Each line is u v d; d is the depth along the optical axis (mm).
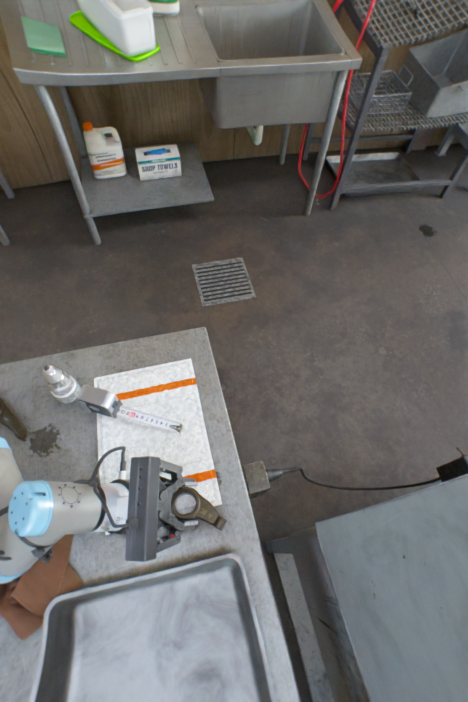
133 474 467
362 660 508
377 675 476
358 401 1742
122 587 548
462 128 2547
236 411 1683
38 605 539
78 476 662
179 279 2030
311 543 687
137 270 2043
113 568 595
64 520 412
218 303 1965
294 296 2020
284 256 2157
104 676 527
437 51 2136
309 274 2102
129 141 2248
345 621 542
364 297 2044
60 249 2086
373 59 2167
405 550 381
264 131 2418
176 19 1591
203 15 1678
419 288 2100
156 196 2018
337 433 1661
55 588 559
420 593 364
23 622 540
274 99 1645
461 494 299
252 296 2000
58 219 2200
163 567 601
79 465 671
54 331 1829
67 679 524
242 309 1959
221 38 1755
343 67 1542
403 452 1637
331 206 2349
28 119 1986
